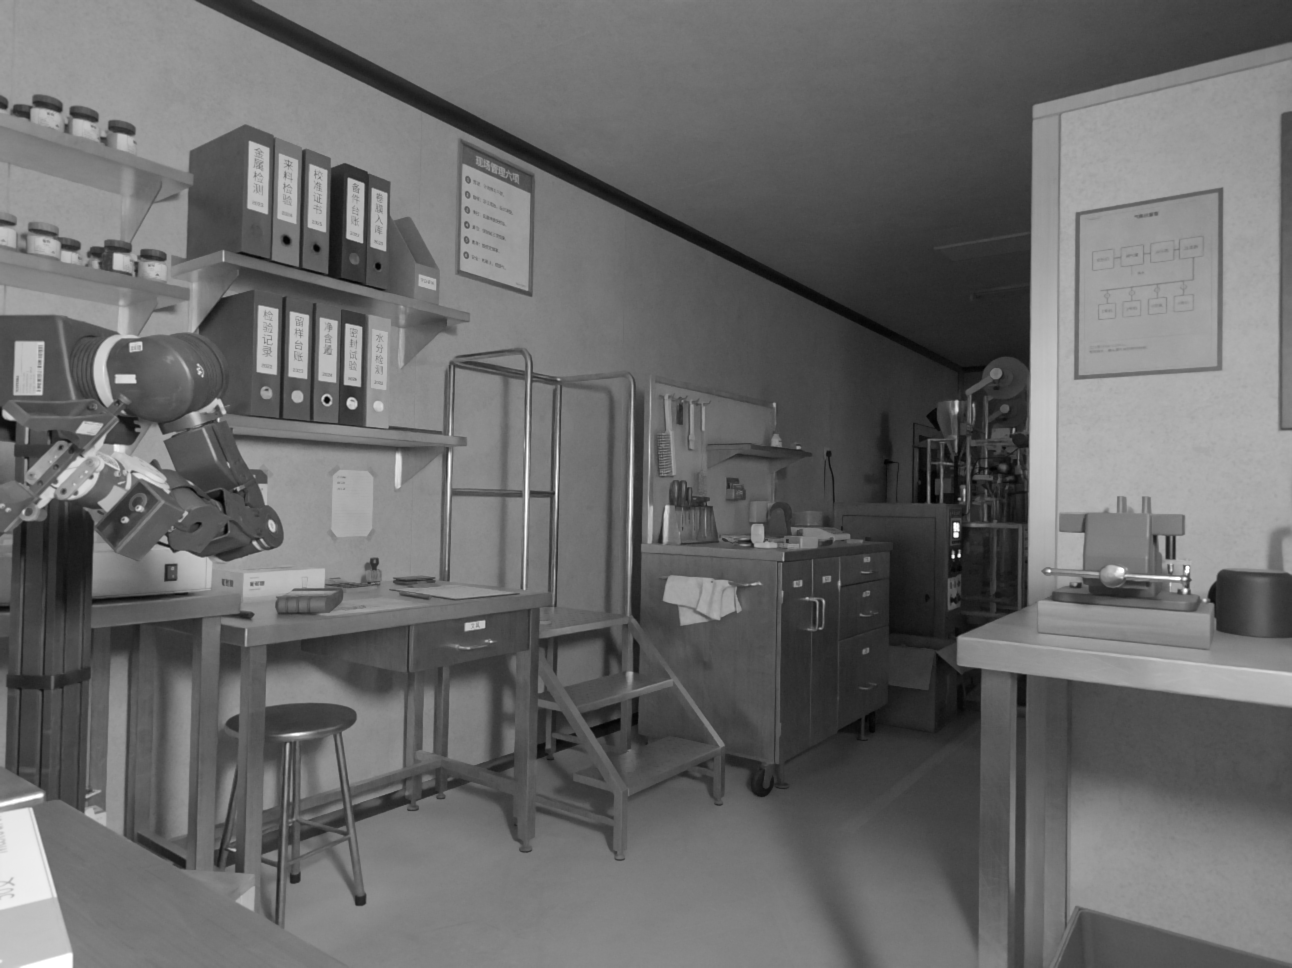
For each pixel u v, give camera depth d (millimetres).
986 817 1113
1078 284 1534
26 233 1928
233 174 2070
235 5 2309
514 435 3215
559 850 2420
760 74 2658
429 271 2546
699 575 3057
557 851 2413
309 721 1992
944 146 3163
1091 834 1501
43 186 1954
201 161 2169
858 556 3430
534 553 3308
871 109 2879
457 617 2147
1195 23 2336
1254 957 1222
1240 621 1169
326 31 2459
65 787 1045
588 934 1954
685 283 4191
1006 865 1097
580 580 3538
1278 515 1355
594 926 1992
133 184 2013
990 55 2521
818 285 5201
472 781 2723
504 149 3165
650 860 2364
